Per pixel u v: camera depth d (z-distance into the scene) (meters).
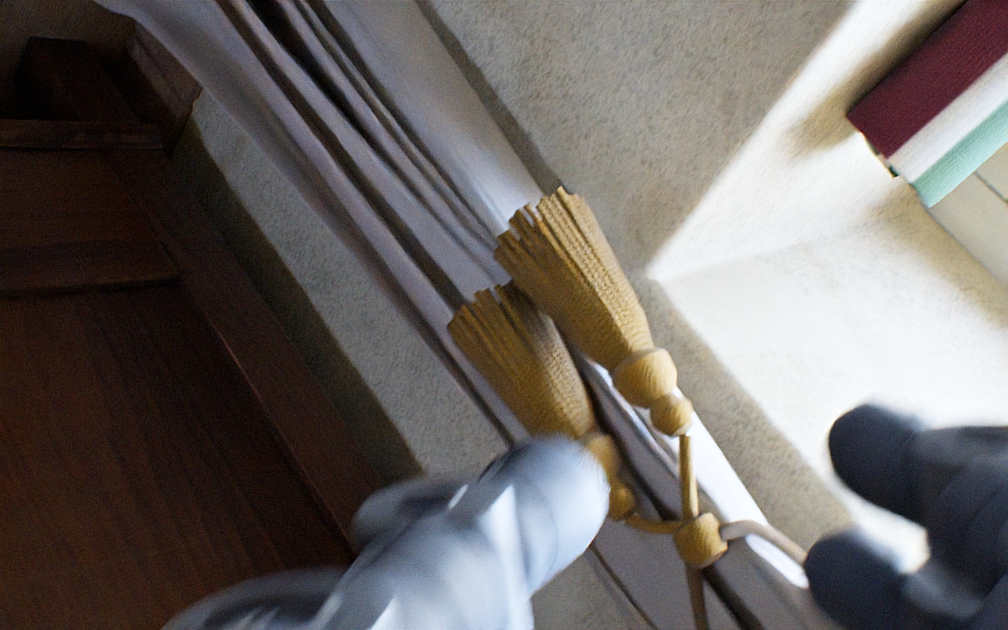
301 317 1.142
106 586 0.830
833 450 0.168
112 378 0.958
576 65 0.908
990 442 0.149
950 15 0.847
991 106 0.815
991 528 0.135
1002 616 0.112
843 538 0.181
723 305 0.894
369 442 1.094
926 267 1.022
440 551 0.139
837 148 0.907
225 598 0.126
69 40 1.223
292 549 0.927
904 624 0.168
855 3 0.767
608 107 0.892
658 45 0.859
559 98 0.921
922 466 0.152
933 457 0.150
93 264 1.021
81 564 0.832
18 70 1.215
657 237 0.873
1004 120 0.823
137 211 1.094
